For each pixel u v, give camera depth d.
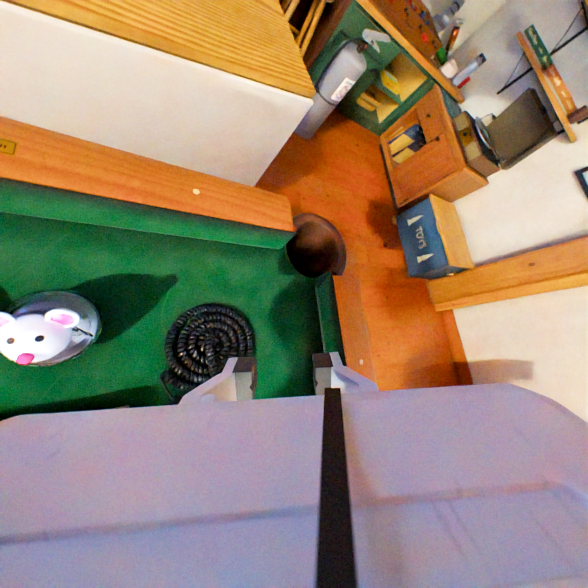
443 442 0.072
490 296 1.958
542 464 0.065
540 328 1.775
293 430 0.077
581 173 1.647
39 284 0.315
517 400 0.088
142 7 0.507
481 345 2.063
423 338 2.060
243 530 0.054
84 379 0.312
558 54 1.796
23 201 0.298
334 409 0.080
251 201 0.483
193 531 0.054
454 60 2.200
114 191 0.353
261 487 0.061
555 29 1.819
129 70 0.527
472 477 0.062
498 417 0.080
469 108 2.266
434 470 0.064
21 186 0.300
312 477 0.063
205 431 0.077
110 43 0.472
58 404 0.294
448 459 0.067
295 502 0.057
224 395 0.117
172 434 0.076
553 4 1.837
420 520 0.055
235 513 0.056
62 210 0.317
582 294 1.621
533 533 0.053
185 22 0.562
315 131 1.938
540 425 0.077
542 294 1.778
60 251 0.336
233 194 0.465
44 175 0.313
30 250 0.319
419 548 0.051
